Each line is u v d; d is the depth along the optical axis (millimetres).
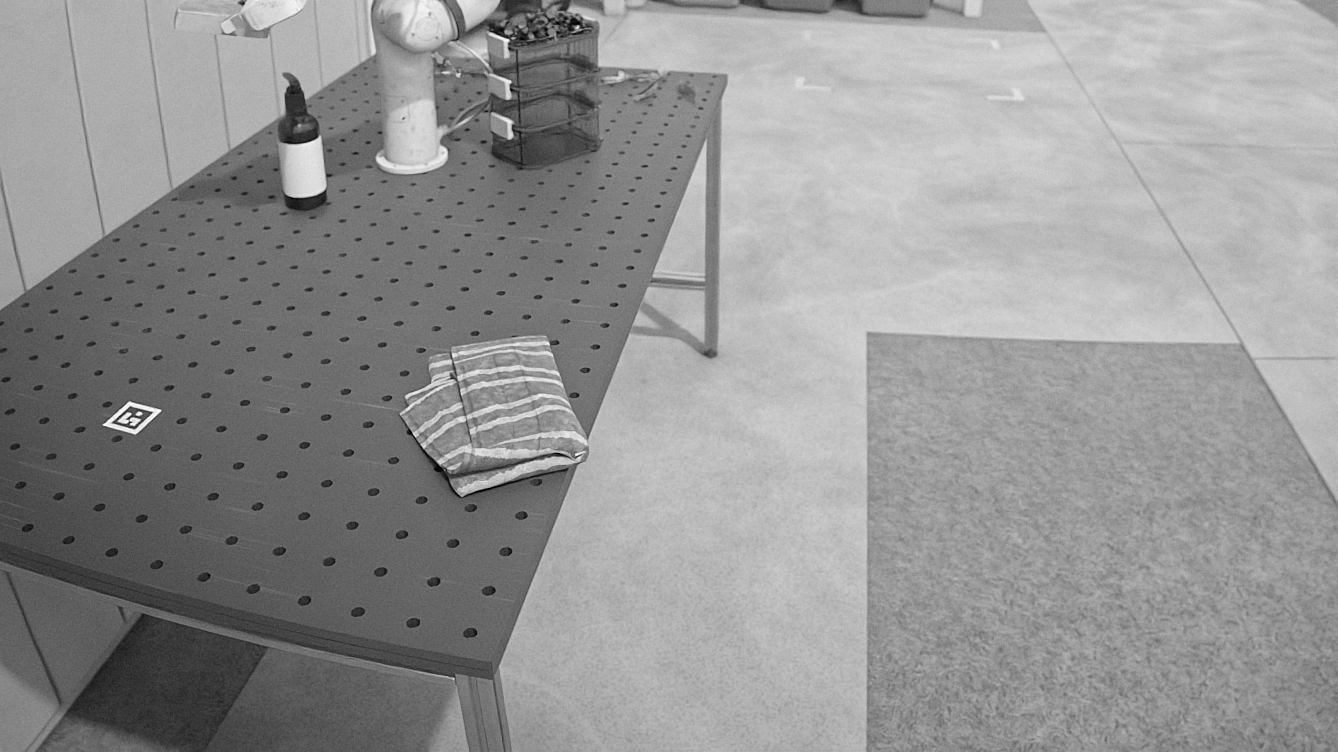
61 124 1352
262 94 1929
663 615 1624
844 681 1497
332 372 1124
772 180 3445
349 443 1004
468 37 4937
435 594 815
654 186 1684
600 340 1233
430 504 927
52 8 1328
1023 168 3596
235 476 931
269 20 1295
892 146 3772
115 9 1473
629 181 1699
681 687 1475
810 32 5232
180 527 850
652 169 1751
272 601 782
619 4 5388
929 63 4783
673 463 2026
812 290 2743
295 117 1500
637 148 1840
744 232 3066
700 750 1359
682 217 3149
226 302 1247
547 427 1002
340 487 936
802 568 1747
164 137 1614
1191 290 2751
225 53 1794
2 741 1111
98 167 1438
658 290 2713
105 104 1454
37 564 789
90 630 1340
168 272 1304
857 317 2613
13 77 1251
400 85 1656
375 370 1136
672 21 5351
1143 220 3192
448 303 1294
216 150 1770
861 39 5139
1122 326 2573
